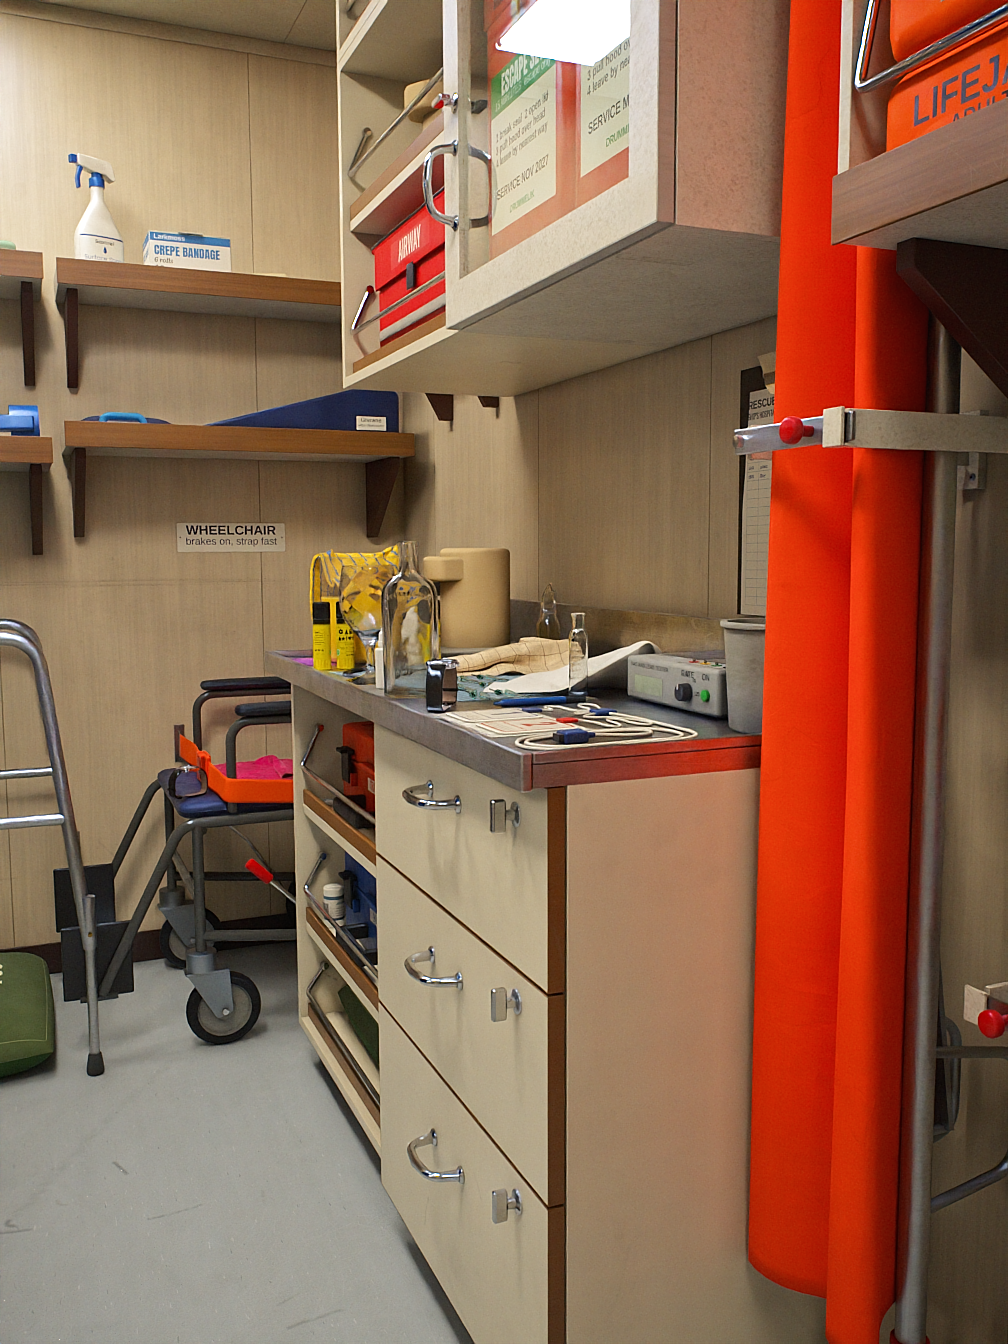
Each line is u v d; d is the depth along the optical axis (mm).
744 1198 1223
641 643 1578
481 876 1257
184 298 2589
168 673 2802
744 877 1184
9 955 2564
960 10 830
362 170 2137
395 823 1542
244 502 2834
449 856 1350
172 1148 1950
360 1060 2055
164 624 2787
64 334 2640
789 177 1068
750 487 1560
